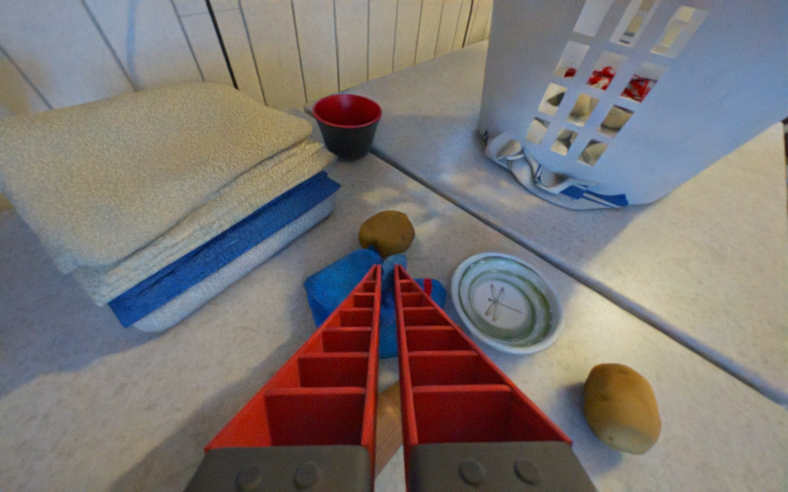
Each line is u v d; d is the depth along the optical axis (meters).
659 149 0.299
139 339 0.223
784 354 0.256
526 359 0.236
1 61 0.304
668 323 0.268
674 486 0.190
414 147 0.421
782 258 0.333
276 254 0.283
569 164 0.368
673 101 0.267
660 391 0.228
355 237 0.304
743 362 0.248
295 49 0.526
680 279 0.301
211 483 0.053
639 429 0.174
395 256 0.190
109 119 0.215
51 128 0.196
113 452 0.179
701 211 0.377
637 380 0.189
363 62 0.656
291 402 0.075
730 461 0.201
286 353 0.224
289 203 0.260
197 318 0.237
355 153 0.370
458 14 0.806
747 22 0.213
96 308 0.235
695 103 0.259
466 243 0.311
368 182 0.363
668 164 0.309
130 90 0.392
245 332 0.232
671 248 0.329
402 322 0.108
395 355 0.215
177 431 0.188
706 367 0.243
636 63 0.266
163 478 0.173
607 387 0.192
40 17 0.307
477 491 0.052
